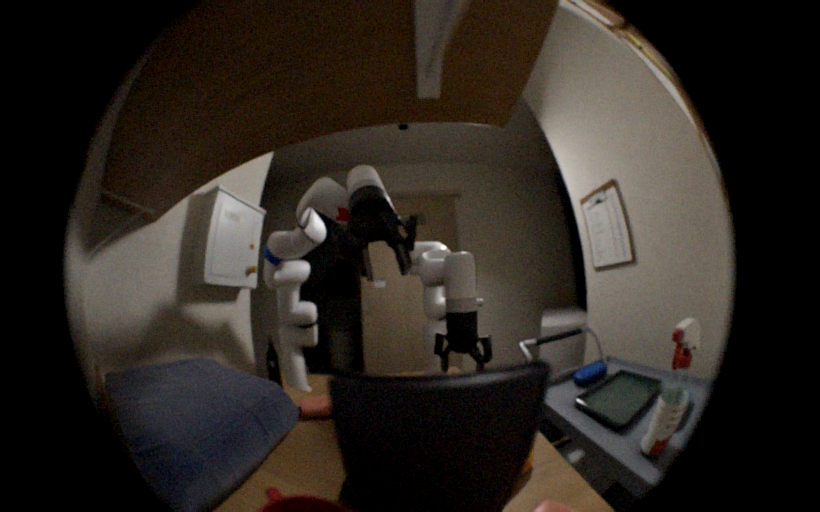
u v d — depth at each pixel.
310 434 0.239
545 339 0.507
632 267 0.338
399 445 0.085
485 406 0.083
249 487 0.078
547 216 1.733
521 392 0.082
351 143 1.562
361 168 0.372
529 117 1.080
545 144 1.349
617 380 0.246
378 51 0.092
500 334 1.631
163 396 0.083
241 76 0.075
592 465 0.150
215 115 0.101
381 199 0.290
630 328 0.325
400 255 0.235
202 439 0.072
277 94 0.114
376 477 0.082
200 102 0.073
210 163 0.169
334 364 2.352
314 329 0.712
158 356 0.211
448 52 0.090
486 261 1.732
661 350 0.156
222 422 0.116
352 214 0.295
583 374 0.335
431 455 0.081
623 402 0.159
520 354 1.581
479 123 0.176
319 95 0.131
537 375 0.082
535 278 1.666
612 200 0.397
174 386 0.120
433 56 0.076
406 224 0.291
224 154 0.167
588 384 0.317
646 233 0.261
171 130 0.075
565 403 0.291
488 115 0.161
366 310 1.725
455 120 0.176
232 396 0.175
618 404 0.167
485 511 0.063
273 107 0.128
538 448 0.156
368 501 0.077
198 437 0.070
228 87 0.078
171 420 0.060
